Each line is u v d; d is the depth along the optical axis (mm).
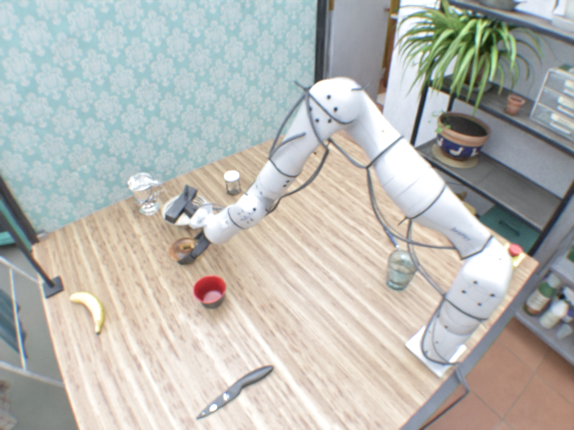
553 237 1599
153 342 797
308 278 946
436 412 1328
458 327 631
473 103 1341
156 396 699
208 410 676
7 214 1750
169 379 730
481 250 566
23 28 711
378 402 694
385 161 582
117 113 1011
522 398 1333
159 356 771
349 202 1183
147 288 915
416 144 2147
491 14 1102
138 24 897
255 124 1391
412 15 1294
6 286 1774
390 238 1046
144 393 702
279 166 674
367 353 781
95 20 817
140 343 793
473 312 586
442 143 1616
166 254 1007
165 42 979
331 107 551
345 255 1007
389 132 590
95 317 810
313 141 603
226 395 700
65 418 1270
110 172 1106
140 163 1162
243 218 769
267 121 1421
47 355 1483
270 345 799
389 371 746
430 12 1214
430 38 1296
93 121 975
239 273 958
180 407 684
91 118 966
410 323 838
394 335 814
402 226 1096
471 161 1661
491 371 1446
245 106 1309
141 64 972
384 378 734
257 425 662
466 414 1309
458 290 586
